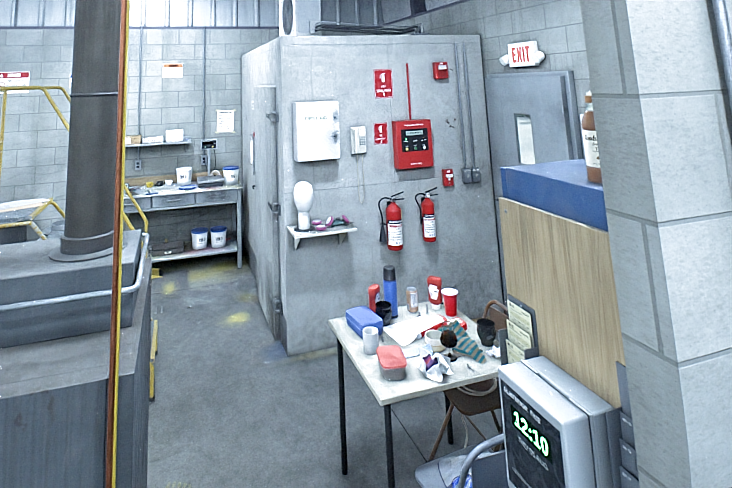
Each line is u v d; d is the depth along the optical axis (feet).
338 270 12.851
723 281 2.591
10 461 3.976
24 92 18.834
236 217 20.303
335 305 12.673
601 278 3.229
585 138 3.558
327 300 12.636
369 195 13.447
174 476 8.495
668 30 2.789
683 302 2.493
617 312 3.109
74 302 5.065
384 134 13.875
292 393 10.671
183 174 19.218
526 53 13.149
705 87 2.796
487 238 14.247
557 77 11.855
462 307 13.662
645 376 2.586
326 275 12.739
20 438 4.023
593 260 3.293
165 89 20.370
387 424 6.746
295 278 12.502
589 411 3.082
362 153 13.598
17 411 4.049
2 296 4.896
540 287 3.765
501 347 4.018
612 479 3.013
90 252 5.485
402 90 14.278
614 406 3.120
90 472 4.120
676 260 2.526
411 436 9.267
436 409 10.000
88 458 4.134
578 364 3.402
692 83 2.772
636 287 2.644
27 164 18.452
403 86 14.310
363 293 12.935
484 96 15.040
